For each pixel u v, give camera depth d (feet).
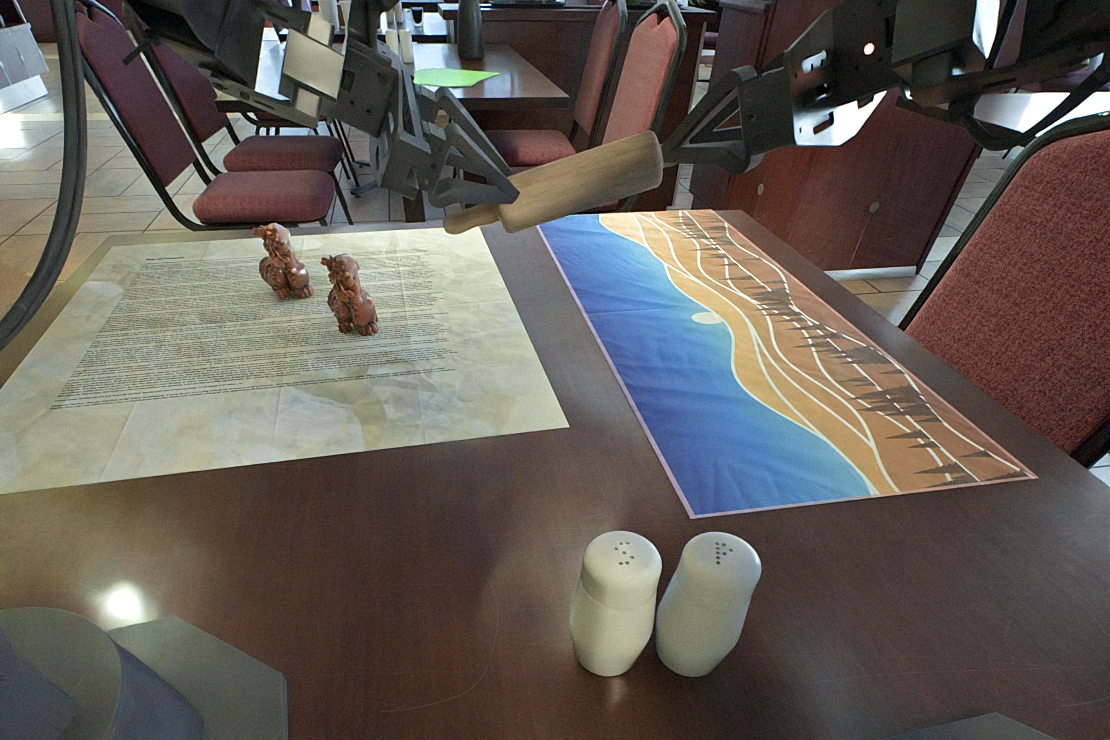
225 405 1.670
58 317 2.036
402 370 1.825
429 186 1.398
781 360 1.910
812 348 1.972
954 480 1.487
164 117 5.908
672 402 1.720
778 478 1.480
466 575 1.236
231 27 1.127
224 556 1.262
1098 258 2.409
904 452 1.567
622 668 1.043
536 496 1.418
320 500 1.394
